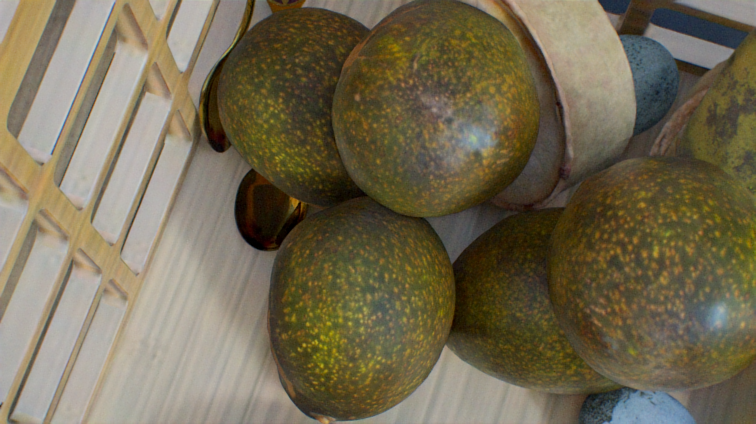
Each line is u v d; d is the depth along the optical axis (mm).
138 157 533
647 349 418
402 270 499
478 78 457
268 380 574
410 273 501
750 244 418
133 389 574
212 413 571
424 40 463
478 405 570
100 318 572
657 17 624
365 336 497
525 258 512
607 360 428
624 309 417
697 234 415
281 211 589
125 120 485
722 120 488
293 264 506
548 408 569
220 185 595
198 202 593
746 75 480
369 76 464
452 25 468
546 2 512
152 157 535
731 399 568
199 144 600
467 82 456
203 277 585
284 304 507
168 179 586
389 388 513
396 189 467
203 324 580
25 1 367
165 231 591
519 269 512
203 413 571
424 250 511
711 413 567
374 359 502
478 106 455
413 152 456
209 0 548
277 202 591
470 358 542
